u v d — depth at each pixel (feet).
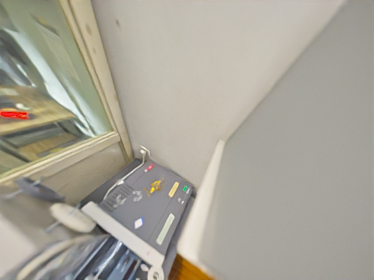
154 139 1.732
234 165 0.536
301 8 0.468
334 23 0.386
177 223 1.325
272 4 0.494
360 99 0.183
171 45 0.784
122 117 1.724
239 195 0.359
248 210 0.285
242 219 0.288
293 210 0.187
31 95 2.589
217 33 0.636
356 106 0.183
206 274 2.989
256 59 0.630
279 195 0.226
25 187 0.745
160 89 1.071
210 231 0.408
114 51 1.037
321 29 0.454
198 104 0.984
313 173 0.189
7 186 0.820
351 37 0.276
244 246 0.238
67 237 0.737
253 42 0.593
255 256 0.205
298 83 0.394
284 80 0.527
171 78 0.945
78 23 0.851
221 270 0.261
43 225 0.686
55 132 4.010
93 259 1.293
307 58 0.432
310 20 0.476
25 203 0.773
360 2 0.317
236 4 0.539
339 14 0.387
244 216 0.287
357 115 0.175
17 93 2.487
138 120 1.598
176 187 1.650
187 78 0.881
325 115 0.227
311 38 0.503
